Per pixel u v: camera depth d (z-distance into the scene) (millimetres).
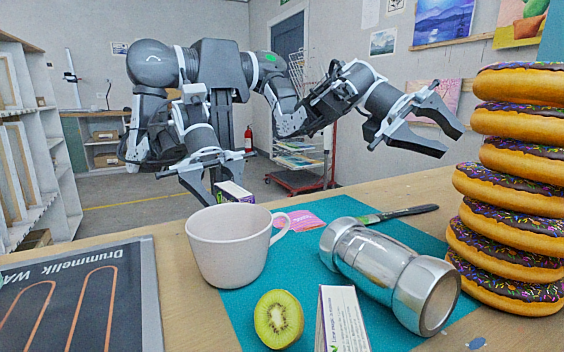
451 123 421
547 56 841
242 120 5189
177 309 274
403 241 396
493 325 253
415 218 470
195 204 2823
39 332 241
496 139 261
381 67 2362
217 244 261
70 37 3748
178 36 4343
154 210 2683
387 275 245
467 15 1666
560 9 802
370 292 260
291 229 433
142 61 581
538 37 1391
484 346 232
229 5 4573
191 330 250
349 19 2621
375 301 282
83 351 223
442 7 1790
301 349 230
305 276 322
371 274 255
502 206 249
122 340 232
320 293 192
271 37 4106
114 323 250
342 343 154
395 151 2353
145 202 2883
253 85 742
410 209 482
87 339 233
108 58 4001
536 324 254
